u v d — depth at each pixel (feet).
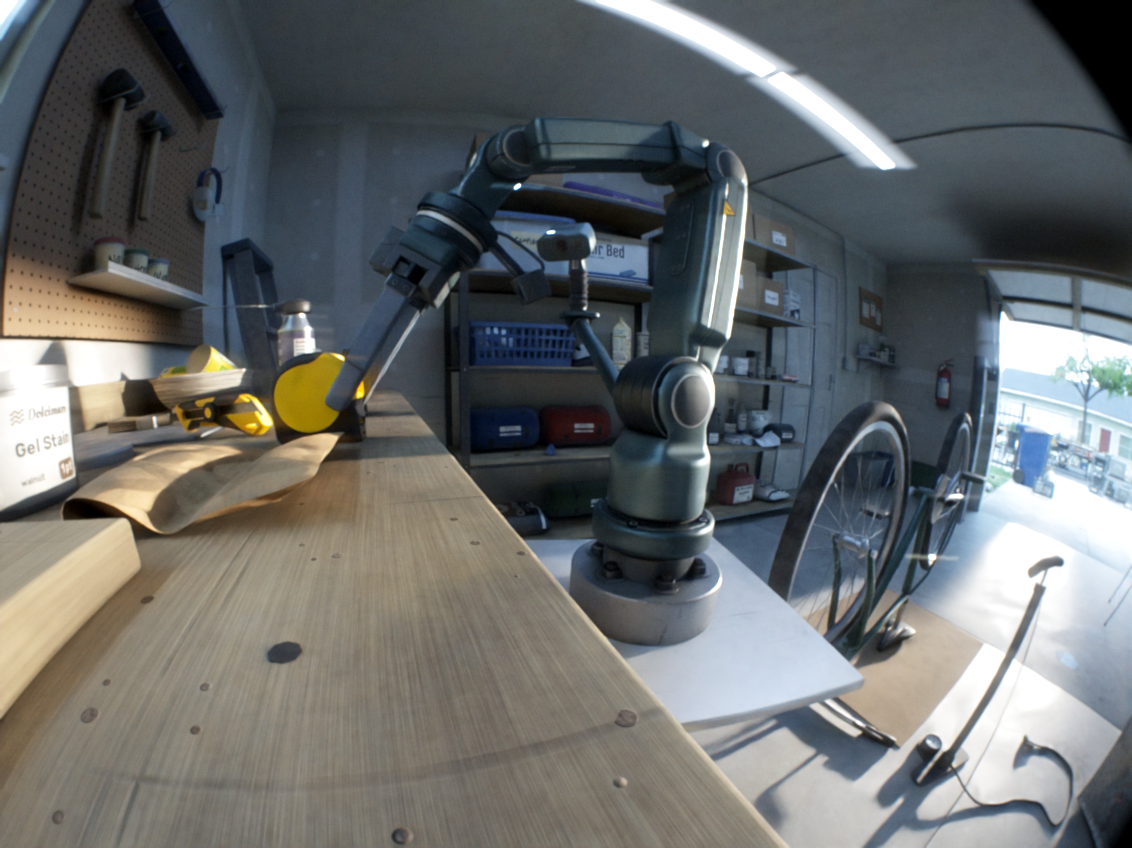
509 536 0.461
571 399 7.881
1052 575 3.576
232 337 4.645
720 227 0.916
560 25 3.422
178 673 0.214
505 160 0.812
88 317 1.685
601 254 6.339
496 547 0.433
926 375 9.271
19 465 0.435
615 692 0.225
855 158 4.793
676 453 1.044
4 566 0.190
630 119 5.779
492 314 7.057
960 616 3.736
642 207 5.699
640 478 1.067
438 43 3.835
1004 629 3.036
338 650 0.262
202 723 0.179
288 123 5.074
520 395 7.590
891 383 10.757
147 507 0.434
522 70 4.562
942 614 3.933
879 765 2.184
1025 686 1.941
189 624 0.268
